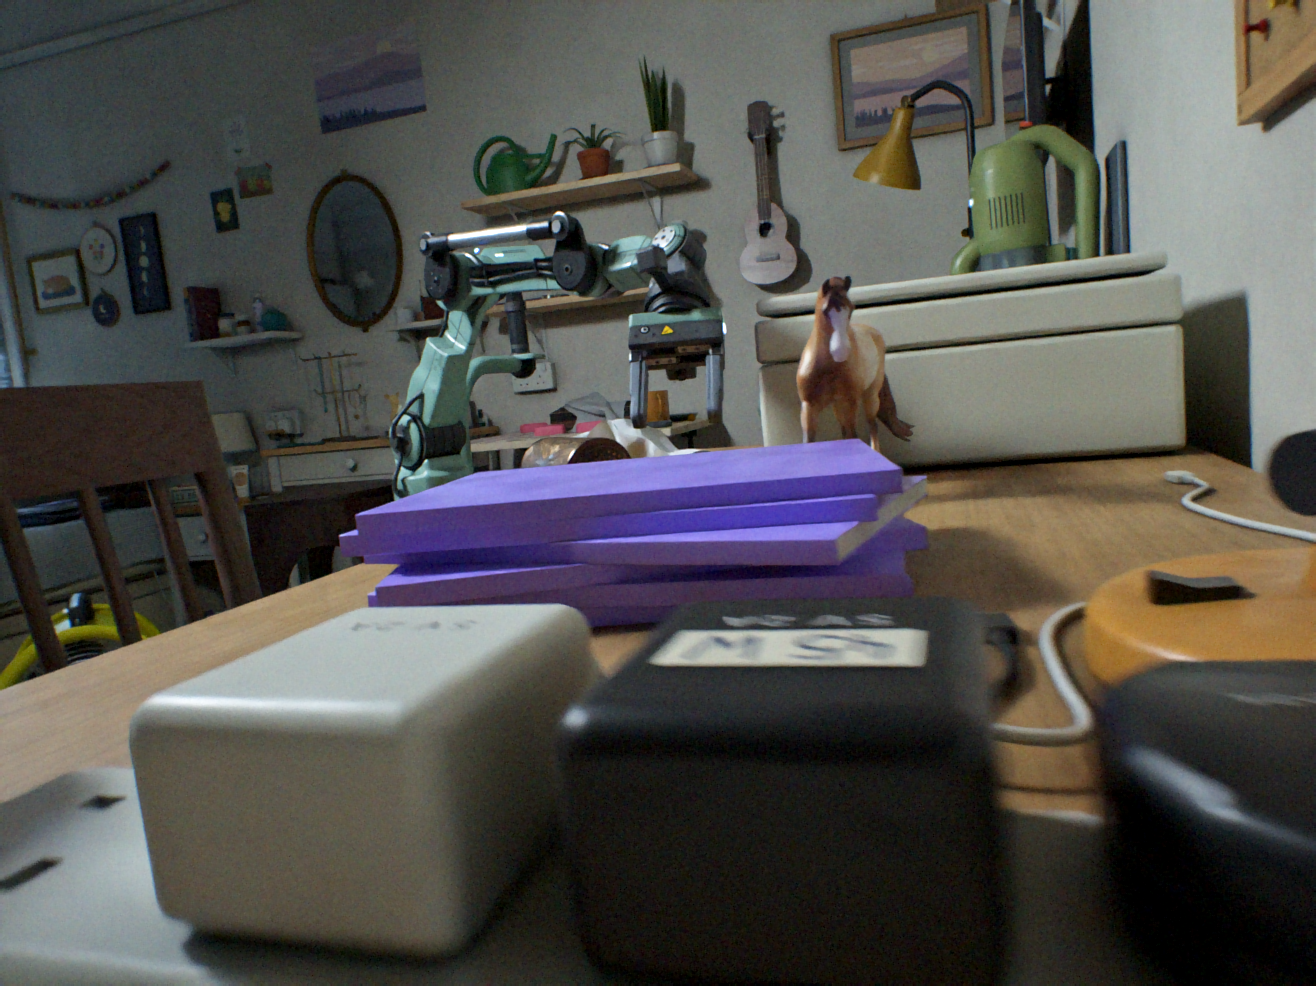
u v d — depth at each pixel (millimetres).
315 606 480
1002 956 85
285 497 2449
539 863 126
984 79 2531
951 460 783
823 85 2680
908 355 781
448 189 3087
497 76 2977
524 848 118
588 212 2951
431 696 104
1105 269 731
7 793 262
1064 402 750
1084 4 1423
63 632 2051
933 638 105
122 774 175
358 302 3243
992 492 640
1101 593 279
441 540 392
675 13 2778
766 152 2687
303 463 2994
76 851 144
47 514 2995
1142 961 94
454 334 1053
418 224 3139
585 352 3023
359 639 132
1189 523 472
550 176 2972
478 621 135
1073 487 627
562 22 2887
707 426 2934
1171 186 941
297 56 3186
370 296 3225
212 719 108
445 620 138
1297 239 609
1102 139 1333
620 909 94
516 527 386
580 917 97
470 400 3176
